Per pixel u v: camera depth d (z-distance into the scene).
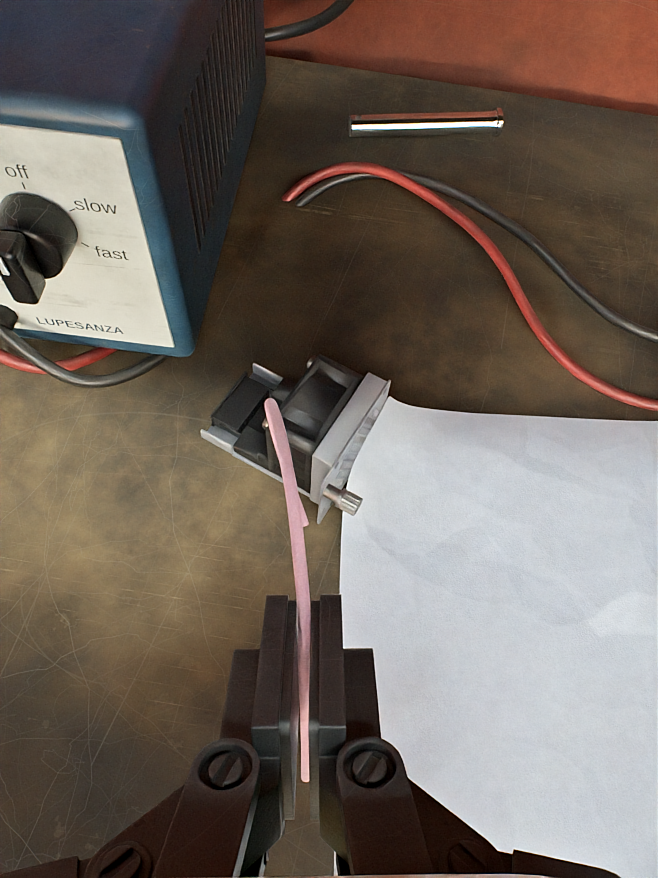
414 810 0.109
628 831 0.224
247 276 0.329
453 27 0.397
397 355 0.312
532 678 0.246
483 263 0.343
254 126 0.381
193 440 0.284
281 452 0.167
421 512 0.274
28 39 0.199
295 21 0.408
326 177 0.350
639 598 0.263
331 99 0.397
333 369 0.256
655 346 0.325
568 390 0.309
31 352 0.273
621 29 0.384
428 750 0.232
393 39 0.409
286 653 0.139
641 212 0.368
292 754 0.131
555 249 0.351
